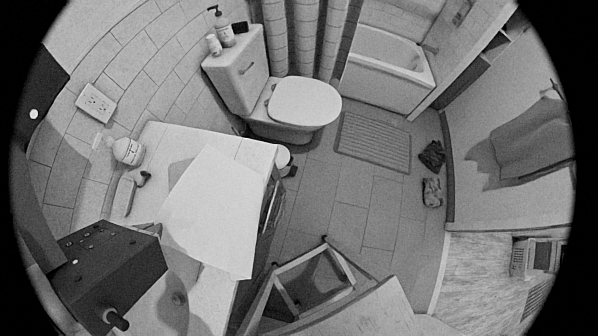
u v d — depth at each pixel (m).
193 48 0.513
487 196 0.722
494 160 0.695
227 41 0.558
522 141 0.416
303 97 0.920
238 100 0.791
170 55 0.426
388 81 1.091
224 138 0.404
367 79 1.154
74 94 0.170
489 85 0.697
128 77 0.312
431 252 1.034
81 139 0.225
